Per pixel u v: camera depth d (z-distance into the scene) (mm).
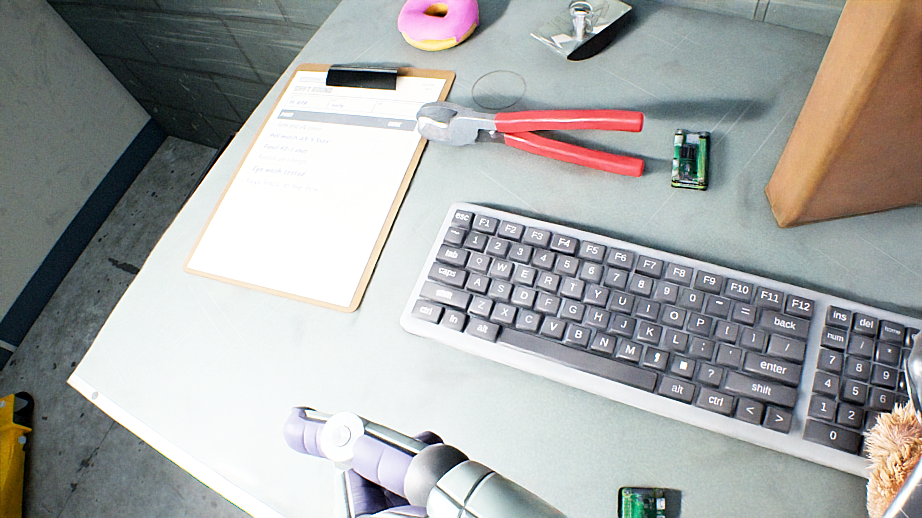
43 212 1540
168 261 607
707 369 416
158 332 565
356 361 503
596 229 516
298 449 188
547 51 637
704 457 406
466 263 507
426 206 567
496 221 512
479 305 481
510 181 560
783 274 458
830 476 379
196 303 571
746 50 581
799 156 422
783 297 430
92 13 1306
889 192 426
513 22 672
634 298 454
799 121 410
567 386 455
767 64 566
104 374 555
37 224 1533
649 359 430
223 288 573
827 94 362
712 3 611
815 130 389
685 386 415
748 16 602
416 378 484
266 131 664
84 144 1596
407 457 165
